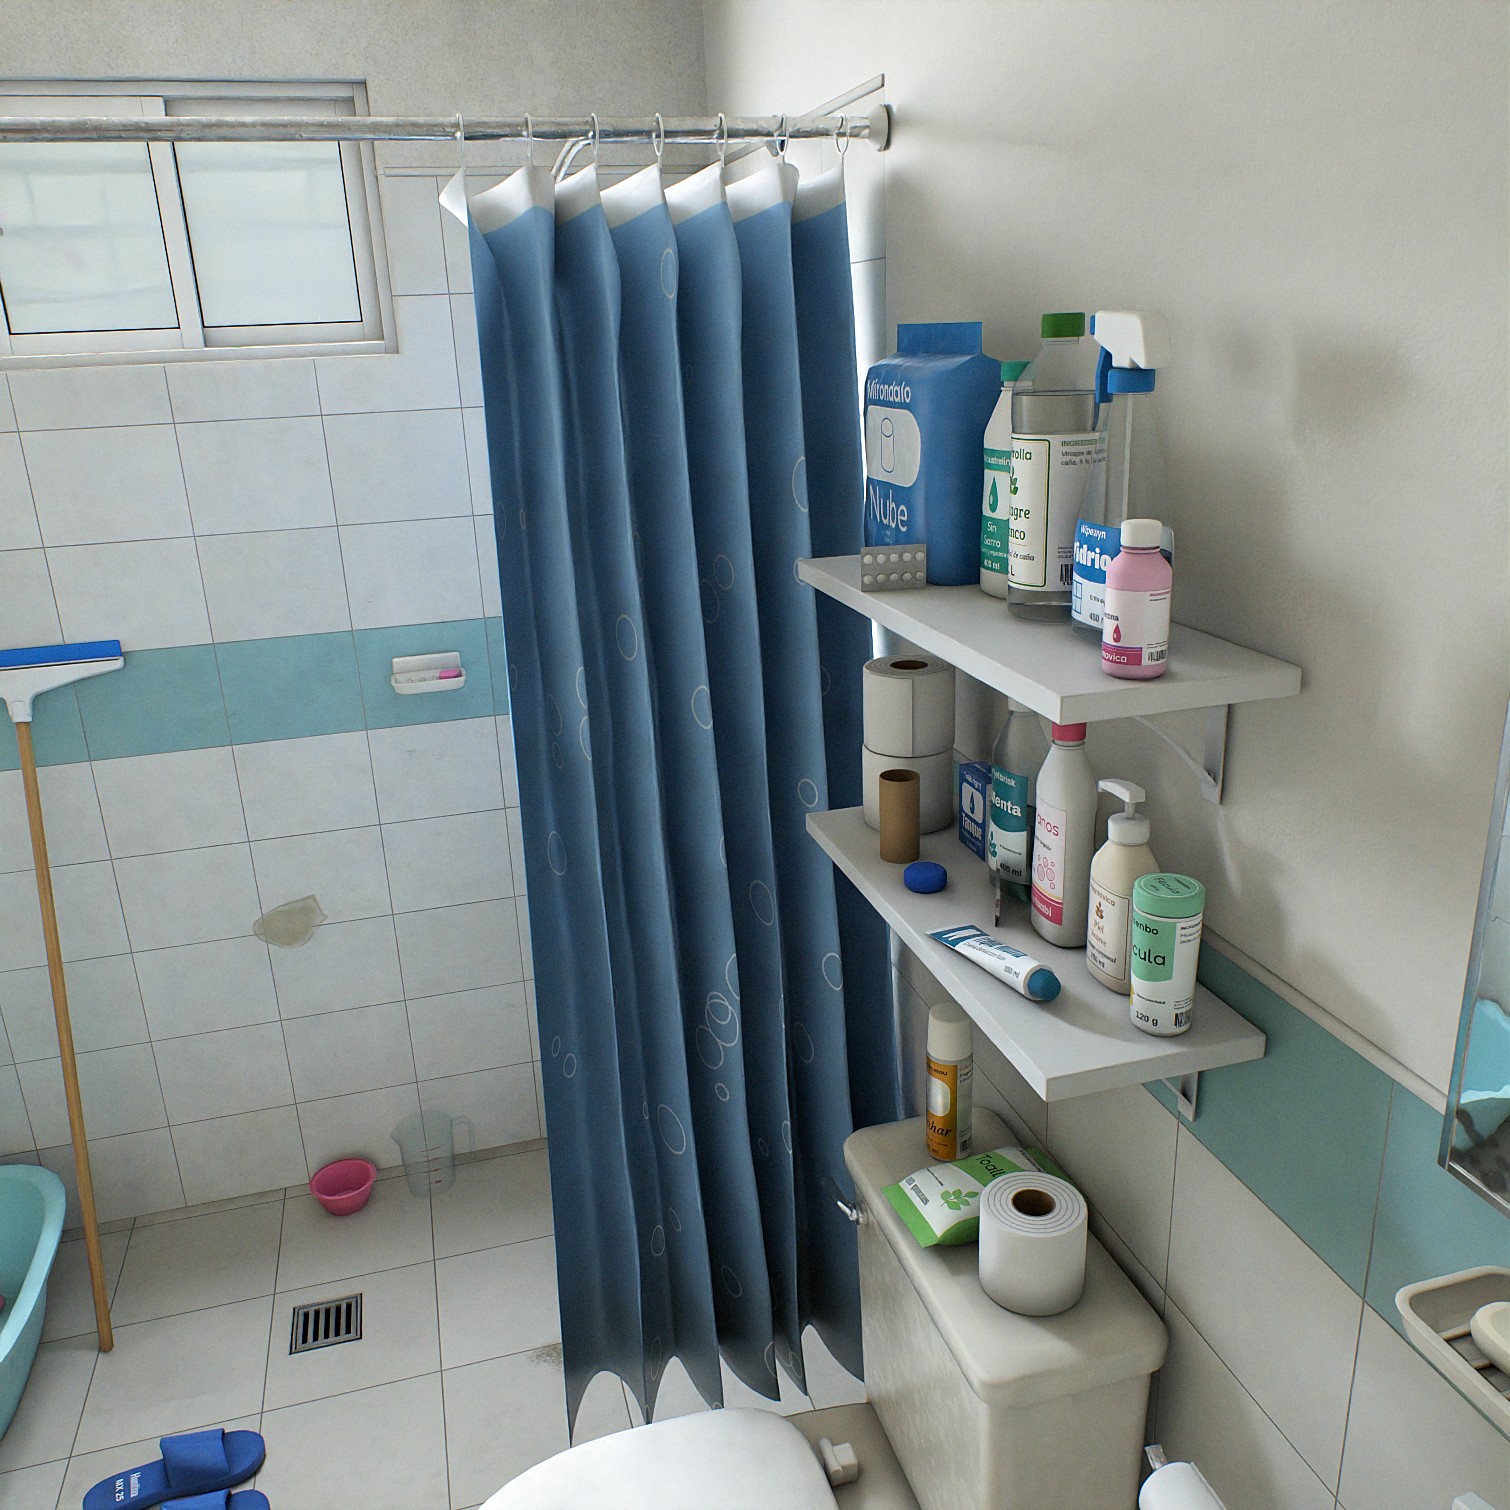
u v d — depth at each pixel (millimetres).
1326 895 974
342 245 2336
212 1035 2645
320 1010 2692
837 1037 1865
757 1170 2012
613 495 1644
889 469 1344
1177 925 1021
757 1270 1921
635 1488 1508
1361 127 846
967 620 1146
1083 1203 1290
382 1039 2749
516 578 1729
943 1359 1337
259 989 2643
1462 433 798
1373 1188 964
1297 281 923
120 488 2297
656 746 1854
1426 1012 888
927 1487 1461
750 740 1765
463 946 2736
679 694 1743
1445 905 859
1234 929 1094
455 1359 2304
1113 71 1110
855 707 1830
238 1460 2085
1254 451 992
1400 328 835
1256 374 978
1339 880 958
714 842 1751
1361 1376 1004
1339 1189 1002
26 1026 2536
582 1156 1972
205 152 2236
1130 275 1124
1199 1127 1185
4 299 2199
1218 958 1122
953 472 1258
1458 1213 883
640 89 2332
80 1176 2337
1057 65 1196
